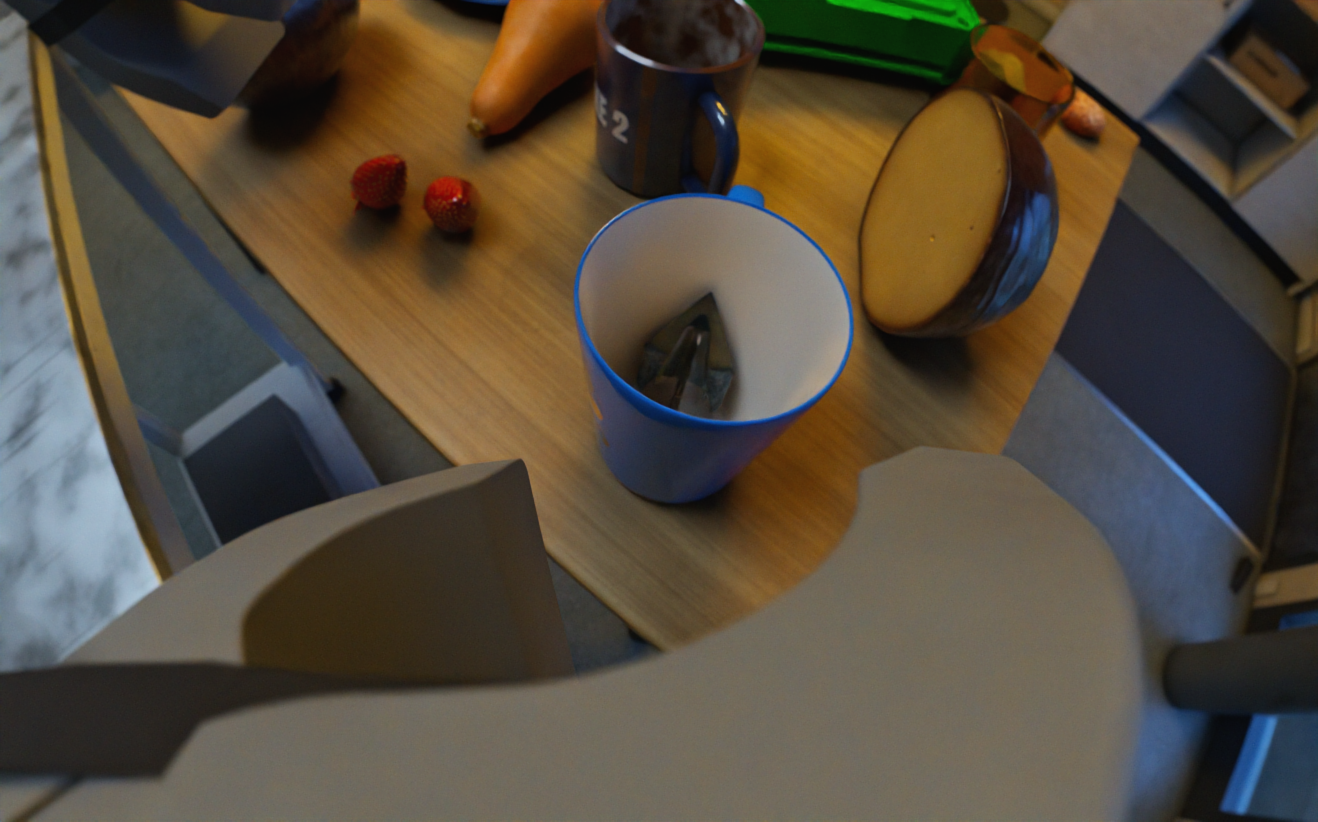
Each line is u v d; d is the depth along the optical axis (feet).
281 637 0.166
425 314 0.974
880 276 1.033
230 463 2.908
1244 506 4.891
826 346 0.681
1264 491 5.002
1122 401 5.103
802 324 0.742
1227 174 6.410
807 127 1.248
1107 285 5.631
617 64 0.855
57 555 0.707
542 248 1.048
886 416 1.014
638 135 0.965
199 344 4.170
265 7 0.548
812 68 1.332
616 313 0.781
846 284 1.103
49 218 0.919
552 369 0.967
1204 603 4.456
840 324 0.660
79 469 0.763
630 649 3.840
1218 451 5.083
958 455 0.275
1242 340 5.747
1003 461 0.260
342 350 0.934
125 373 3.982
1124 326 5.459
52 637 0.661
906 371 1.052
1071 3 5.997
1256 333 5.848
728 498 0.927
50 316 0.844
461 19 1.262
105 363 0.928
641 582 0.864
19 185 0.933
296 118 1.100
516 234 1.052
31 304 0.845
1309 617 3.835
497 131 1.094
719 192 0.937
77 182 4.559
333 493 3.035
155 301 4.241
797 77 1.311
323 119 1.106
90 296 0.988
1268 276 6.349
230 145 1.058
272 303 4.384
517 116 1.092
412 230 1.030
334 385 4.013
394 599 0.235
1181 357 5.451
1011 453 4.740
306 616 0.182
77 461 0.766
